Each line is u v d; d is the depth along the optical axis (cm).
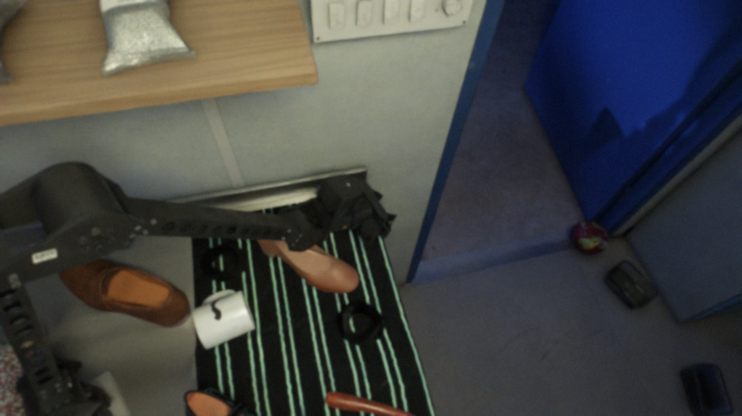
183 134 83.5
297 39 53.6
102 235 45.0
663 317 184.4
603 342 177.1
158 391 82.8
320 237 82.8
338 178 82.7
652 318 183.9
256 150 92.5
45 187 43.7
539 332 177.7
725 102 136.1
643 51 161.1
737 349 179.1
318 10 64.0
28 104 45.5
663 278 186.2
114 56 47.7
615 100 178.7
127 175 88.8
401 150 105.6
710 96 138.2
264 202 106.3
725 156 149.8
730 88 133.8
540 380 167.7
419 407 84.0
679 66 146.1
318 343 89.4
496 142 230.3
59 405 62.5
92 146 80.2
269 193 103.7
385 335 91.0
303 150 96.3
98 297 85.4
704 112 143.6
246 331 85.9
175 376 84.4
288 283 95.7
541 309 182.9
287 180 102.9
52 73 48.0
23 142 75.5
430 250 194.3
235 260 97.8
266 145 92.0
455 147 111.9
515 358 171.5
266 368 86.2
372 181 113.6
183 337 88.3
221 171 95.2
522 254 195.8
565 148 218.0
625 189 182.9
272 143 91.9
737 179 147.2
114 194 50.1
